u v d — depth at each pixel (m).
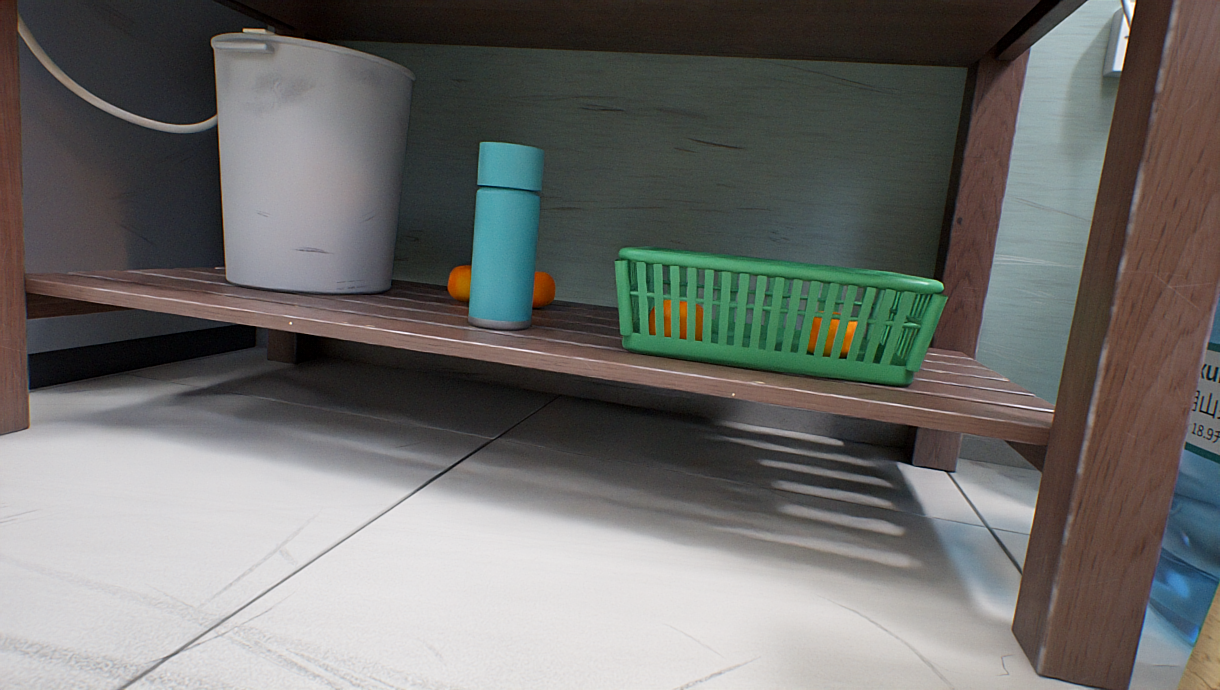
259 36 0.762
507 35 0.990
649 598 0.538
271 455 0.755
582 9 0.837
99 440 0.749
